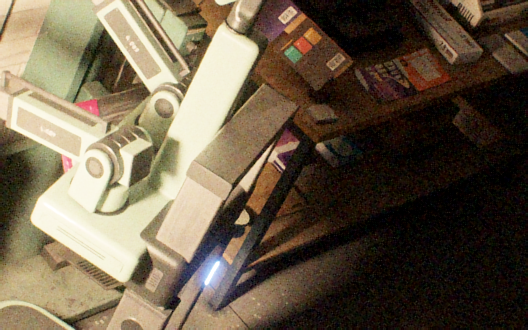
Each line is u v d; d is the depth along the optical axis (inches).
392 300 203.68
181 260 124.70
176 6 147.04
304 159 169.94
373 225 215.46
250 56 120.11
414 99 179.83
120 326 131.63
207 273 142.58
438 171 218.14
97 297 175.97
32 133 126.63
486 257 221.52
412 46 190.05
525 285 220.22
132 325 130.98
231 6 173.10
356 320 197.03
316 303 196.22
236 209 134.41
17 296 170.39
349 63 166.90
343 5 181.51
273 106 130.30
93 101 146.53
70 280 176.23
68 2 153.68
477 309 210.44
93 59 158.22
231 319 186.64
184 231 123.62
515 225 231.81
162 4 148.08
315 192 200.73
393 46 187.88
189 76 134.30
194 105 124.80
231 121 125.75
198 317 184.32
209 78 122.80
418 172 215.60
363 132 217.33
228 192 119.27
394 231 216.54
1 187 173.31
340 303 198.36
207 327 183.60
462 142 227.53
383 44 184.98
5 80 128.09
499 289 216.56
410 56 185.93
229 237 140.86
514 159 233.35
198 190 120.84
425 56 187.77
